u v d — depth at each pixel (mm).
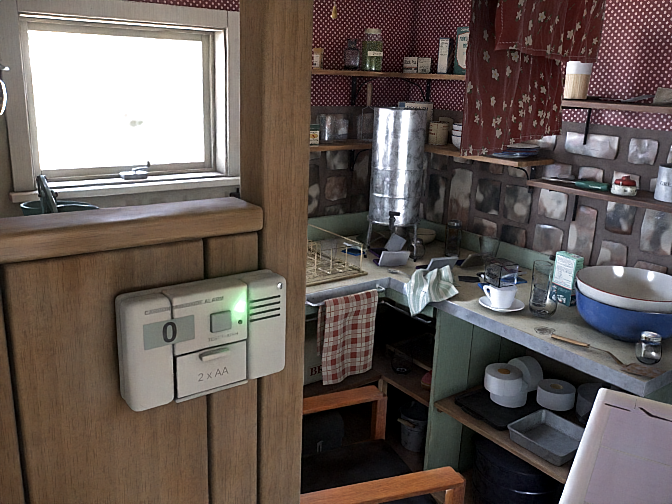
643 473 598
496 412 2280
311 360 2466
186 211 452
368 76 2730
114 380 446
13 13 1972
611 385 2394
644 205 1964
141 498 484
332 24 2695
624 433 666
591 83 2293
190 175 2514
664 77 2085
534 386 2384
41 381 415
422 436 2724
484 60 844
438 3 2827
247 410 524
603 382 2419
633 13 2138
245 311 461
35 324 404
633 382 1674
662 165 1980
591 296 1889
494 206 2712
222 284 454
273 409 540
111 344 438
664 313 1784
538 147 2399
